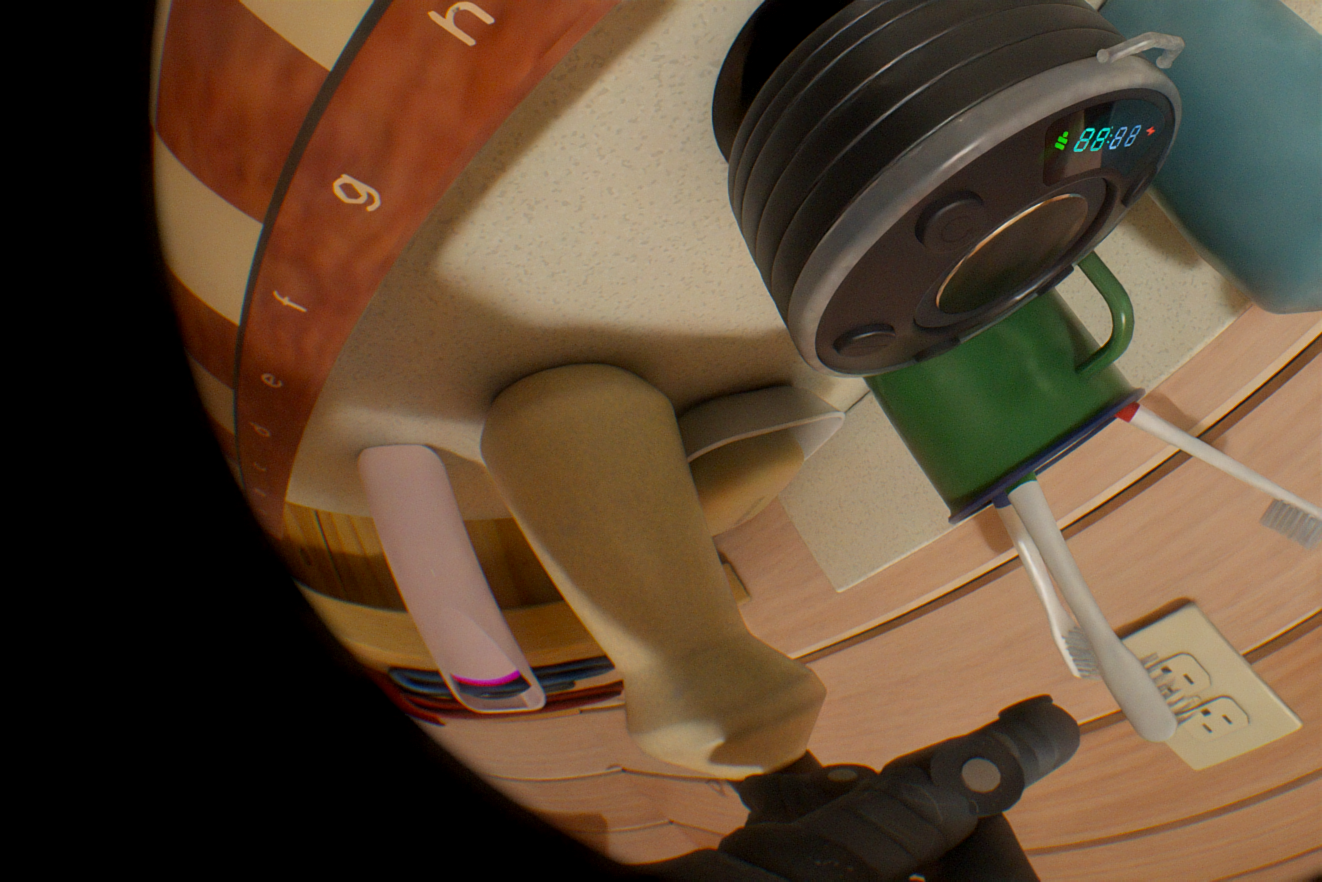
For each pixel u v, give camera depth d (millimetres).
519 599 255
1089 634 139
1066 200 126
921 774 56
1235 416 268
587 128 117
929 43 105
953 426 192
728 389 241
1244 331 274
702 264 172
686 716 99
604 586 123
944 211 98
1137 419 218
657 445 163
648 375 197
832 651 337
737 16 123
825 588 349
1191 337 268
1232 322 263
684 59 122
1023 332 205
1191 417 276
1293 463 247
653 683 108
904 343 130
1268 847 149
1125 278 289
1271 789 184
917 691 301
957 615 304
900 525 315
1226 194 168
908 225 99
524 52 50
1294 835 147
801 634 350
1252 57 171
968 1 111
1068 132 107
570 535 128
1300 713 198
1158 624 248
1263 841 155
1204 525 258
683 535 148
